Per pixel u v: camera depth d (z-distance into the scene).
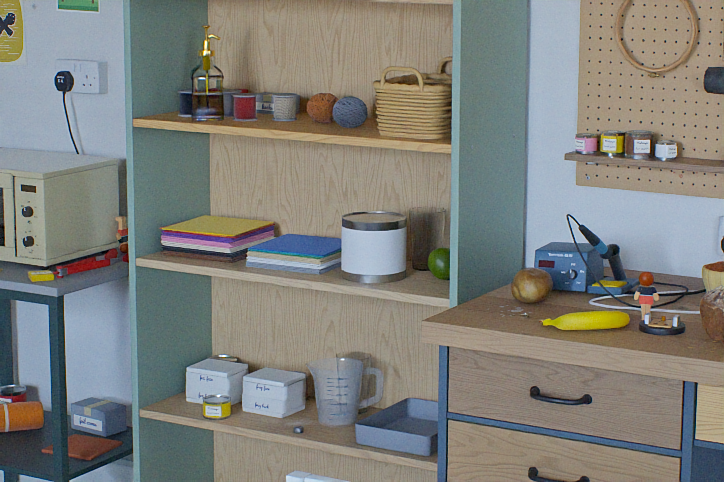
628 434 3.456
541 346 3.476
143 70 4.350
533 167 4.198
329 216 4.470
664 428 3.416
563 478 3.544
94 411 4.806
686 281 3.966
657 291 3.867
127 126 4.341
